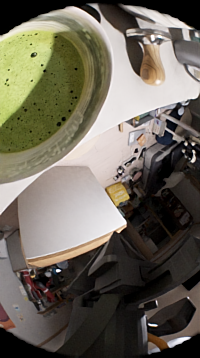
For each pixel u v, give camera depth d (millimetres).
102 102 50
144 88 114
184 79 109
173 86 123
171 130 1223
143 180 2350
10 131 51
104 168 1391
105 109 122
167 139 1276
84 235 573
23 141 65
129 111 142
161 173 1935
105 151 1172
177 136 1085
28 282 786
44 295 892
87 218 679
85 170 1110
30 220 473
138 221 3738
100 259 50
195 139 749
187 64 56
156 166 1639
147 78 81
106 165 1367
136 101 131
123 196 1662
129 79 95
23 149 69
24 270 896
